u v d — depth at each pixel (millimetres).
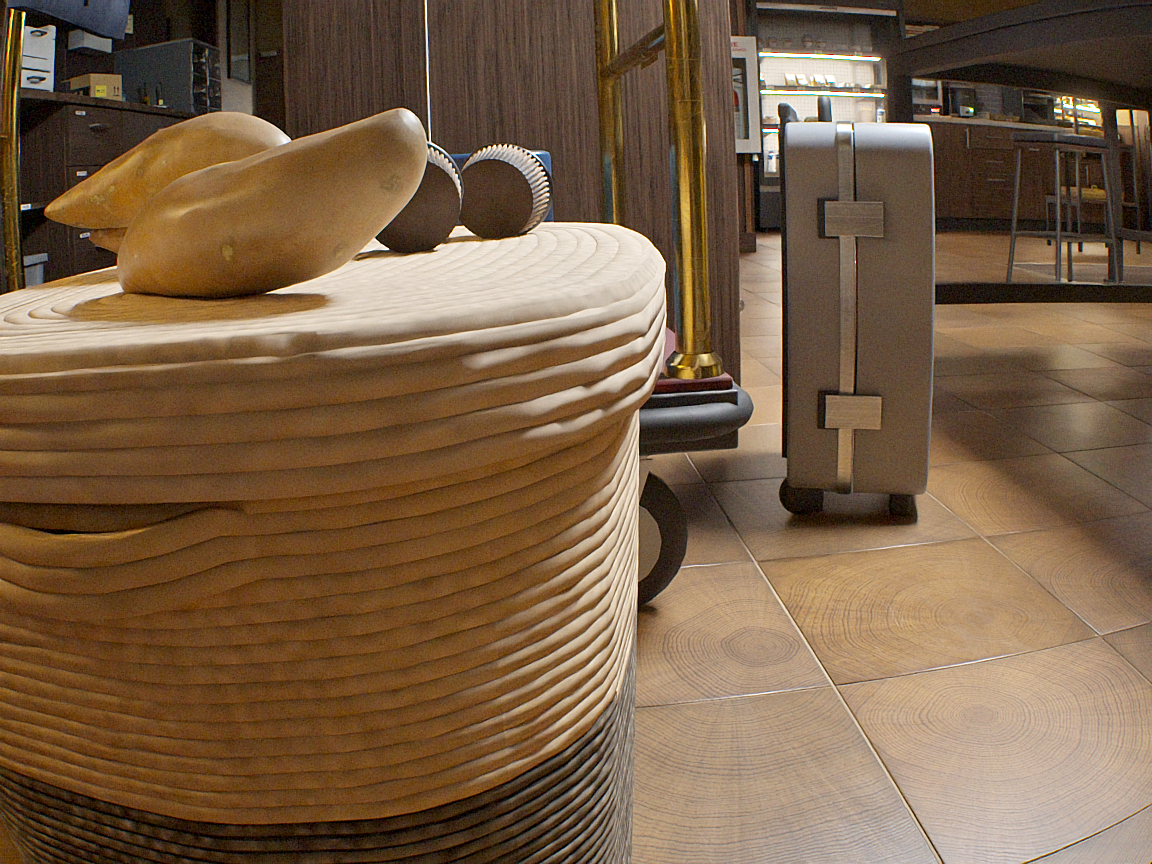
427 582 304
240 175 337
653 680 923
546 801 352
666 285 1758
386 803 313
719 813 707
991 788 686
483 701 324
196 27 6242
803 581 1127
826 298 1244
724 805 717
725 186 1724
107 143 3235
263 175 328
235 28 6544
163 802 309
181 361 262
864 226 1196
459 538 308
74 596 267
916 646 944
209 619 290
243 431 265
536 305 304
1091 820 604
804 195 1221
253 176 331
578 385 319
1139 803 598
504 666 327
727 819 699
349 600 295
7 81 1305
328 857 315
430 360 279
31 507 283
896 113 1950
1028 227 7372
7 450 267
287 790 307
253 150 517
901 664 911
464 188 622
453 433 286
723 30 1660
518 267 419
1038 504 1311
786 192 1230
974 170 7179
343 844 314
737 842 669
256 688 297
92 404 261
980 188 7215
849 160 1192
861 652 945
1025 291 2048
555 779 355
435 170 525
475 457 292
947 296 2044
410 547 299
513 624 327
